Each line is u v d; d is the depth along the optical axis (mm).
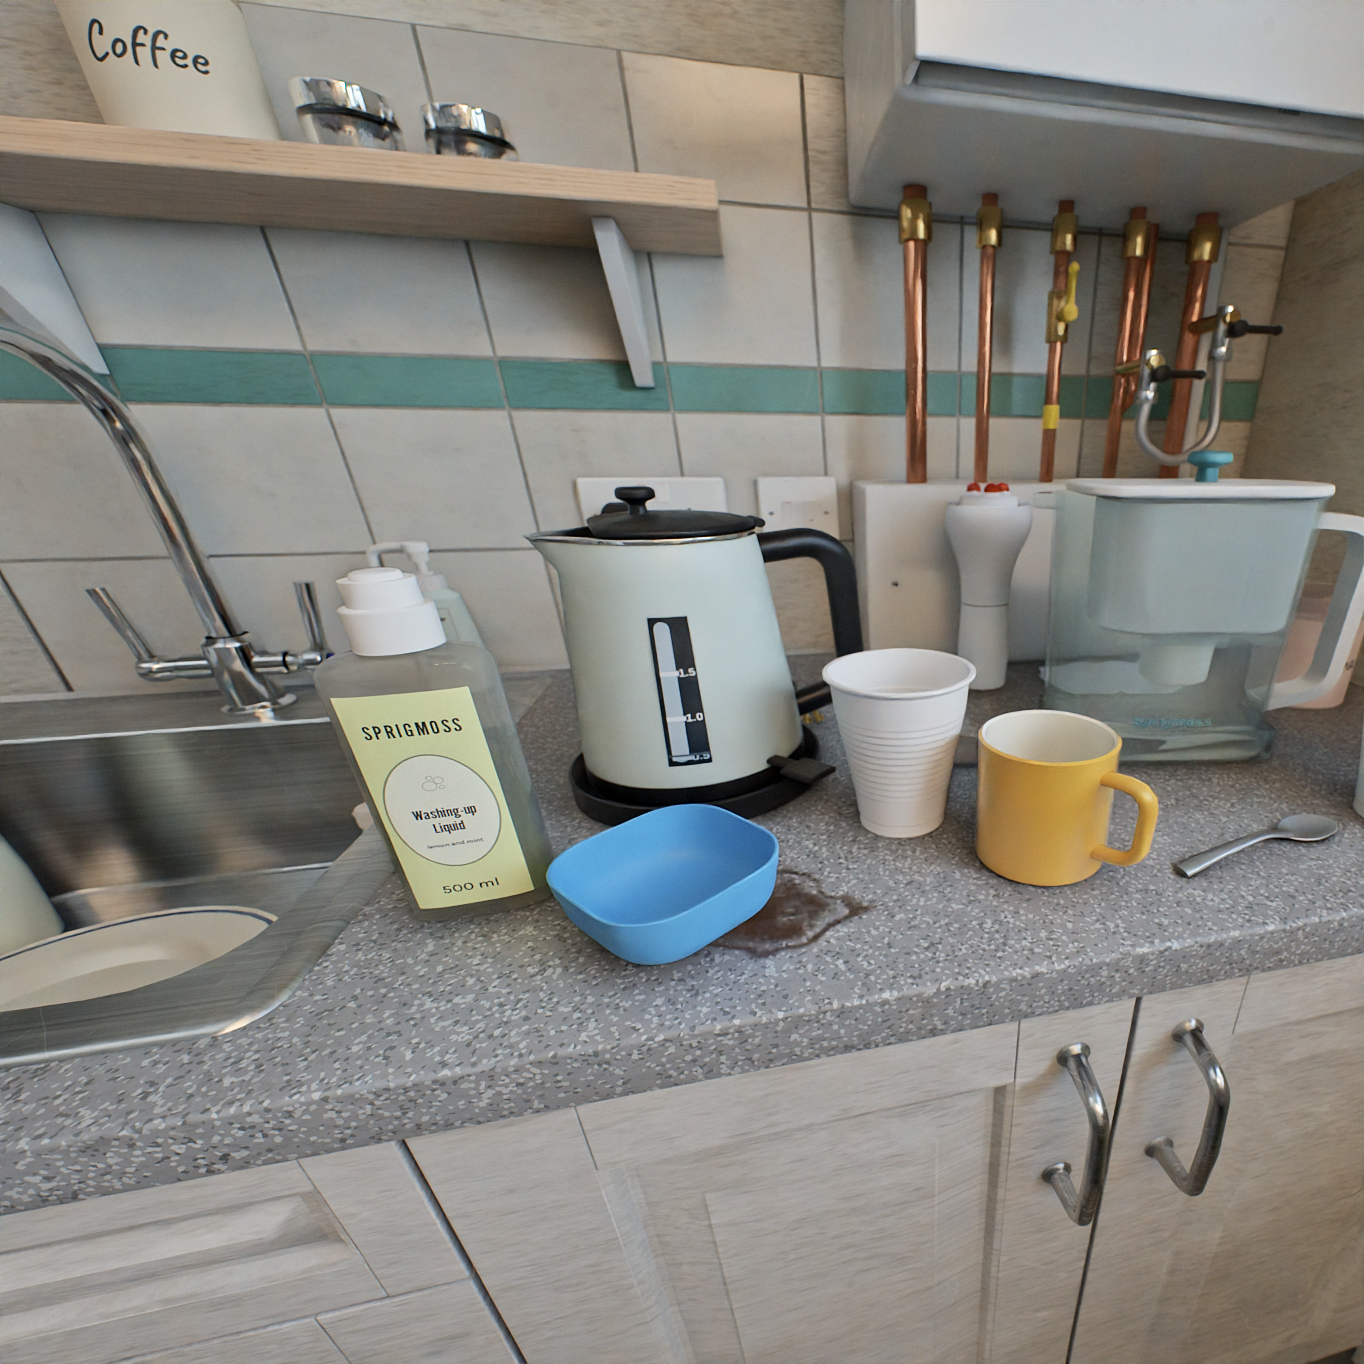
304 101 470
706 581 419
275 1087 273
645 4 577
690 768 447
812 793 506
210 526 653
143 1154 262
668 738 437
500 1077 287
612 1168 347
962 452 790
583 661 436
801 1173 385
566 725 625
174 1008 308
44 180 473
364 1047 291
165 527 572
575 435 692
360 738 317
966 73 445
